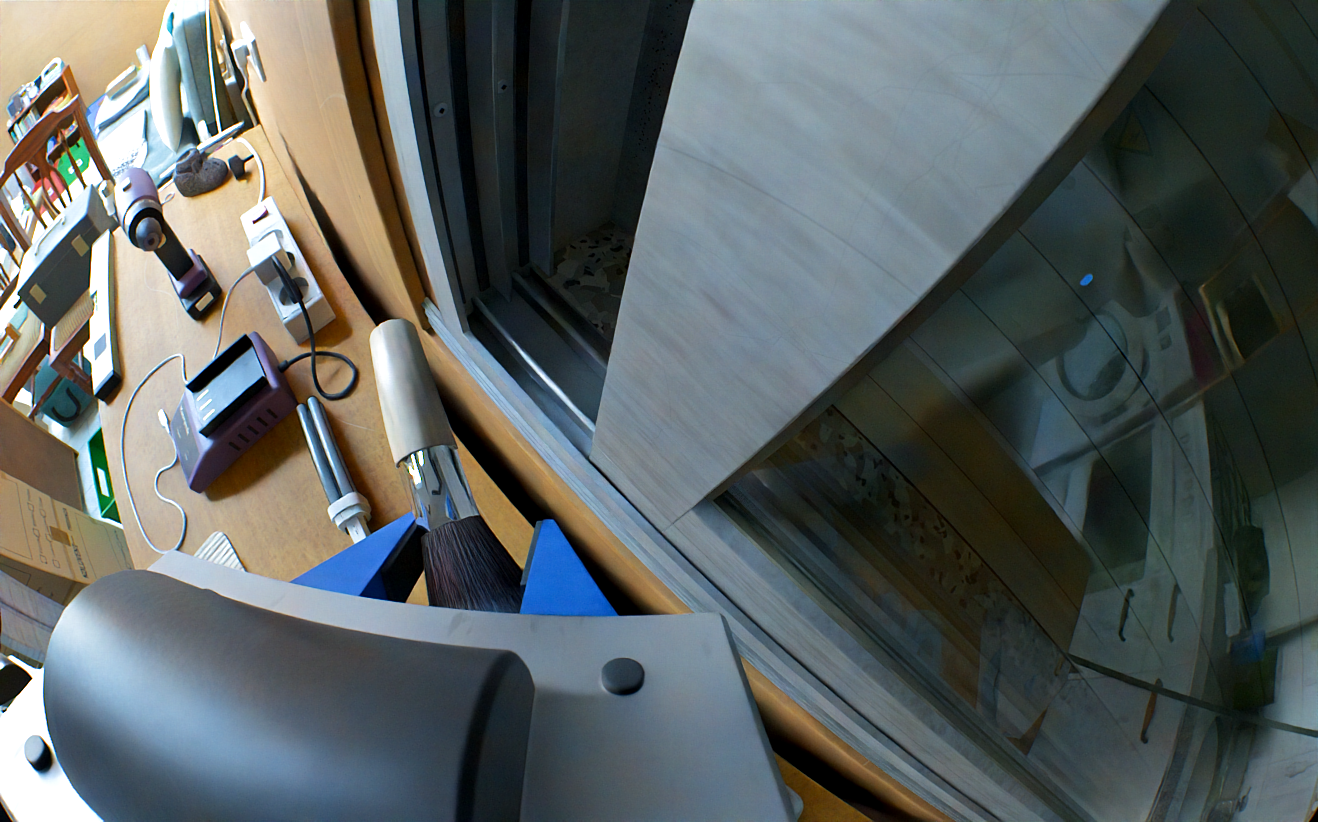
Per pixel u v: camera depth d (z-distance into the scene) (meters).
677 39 0.208
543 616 0.067
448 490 0.125
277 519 0.336
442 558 0.115
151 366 0.349
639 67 0.237
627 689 0.052
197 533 0.299
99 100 1.103
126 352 0.342
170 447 0.323
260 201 0.478
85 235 0.513
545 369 0.278
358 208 0.253
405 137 0.148
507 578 0.119
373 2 0.103
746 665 0.258
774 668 0.230
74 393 0.727
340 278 0.466
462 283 0.257
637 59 0.234
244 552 0.311
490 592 0.113
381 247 0.260
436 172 0.181
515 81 0.175
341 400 0.405
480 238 0.238
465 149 0.184
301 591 0.061
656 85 0.238
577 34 0.190
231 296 0.420
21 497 0.287
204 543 0.295
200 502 0.313
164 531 0.284
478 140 0.183
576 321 0.299
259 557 0.314
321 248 0.479
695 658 0.060
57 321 0.511
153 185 0.266
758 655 0.233
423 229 0.197
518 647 0.060
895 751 0.191
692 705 0.051
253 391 0.333
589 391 0.278
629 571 0.361
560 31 0.151
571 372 0.281
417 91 0.127
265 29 0.285
